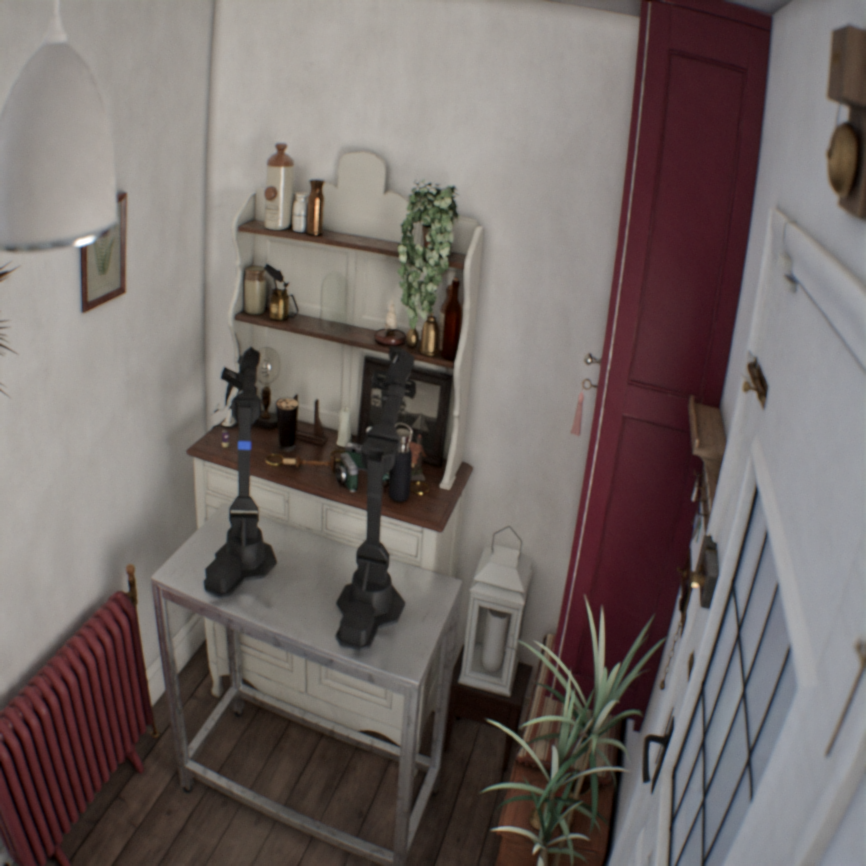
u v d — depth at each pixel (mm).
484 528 2805
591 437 1790
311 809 2547
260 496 2540
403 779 2094
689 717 1380
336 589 2261
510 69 2264
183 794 2488
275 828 2442
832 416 768
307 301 2705
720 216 1541
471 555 2859
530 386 2580
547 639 2749
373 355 2690
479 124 2353
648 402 1717
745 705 988
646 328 1676
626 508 1826
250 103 2565
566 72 2213
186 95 2453
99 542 2399
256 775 2642
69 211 743
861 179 681
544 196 2364
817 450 813
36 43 1647
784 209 1157
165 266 2560
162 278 2555
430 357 2463
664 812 1337
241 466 2268
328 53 2423
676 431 1726
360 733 2731
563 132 2279
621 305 1668
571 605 1945
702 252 1580
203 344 2930
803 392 920
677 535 1793
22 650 2007
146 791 2457
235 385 2609
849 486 671
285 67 2483
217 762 2660
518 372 2578
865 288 675
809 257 889
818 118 935
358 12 2345
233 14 2472
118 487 2480
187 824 2373
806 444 869
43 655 2120
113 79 2030
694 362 1662
